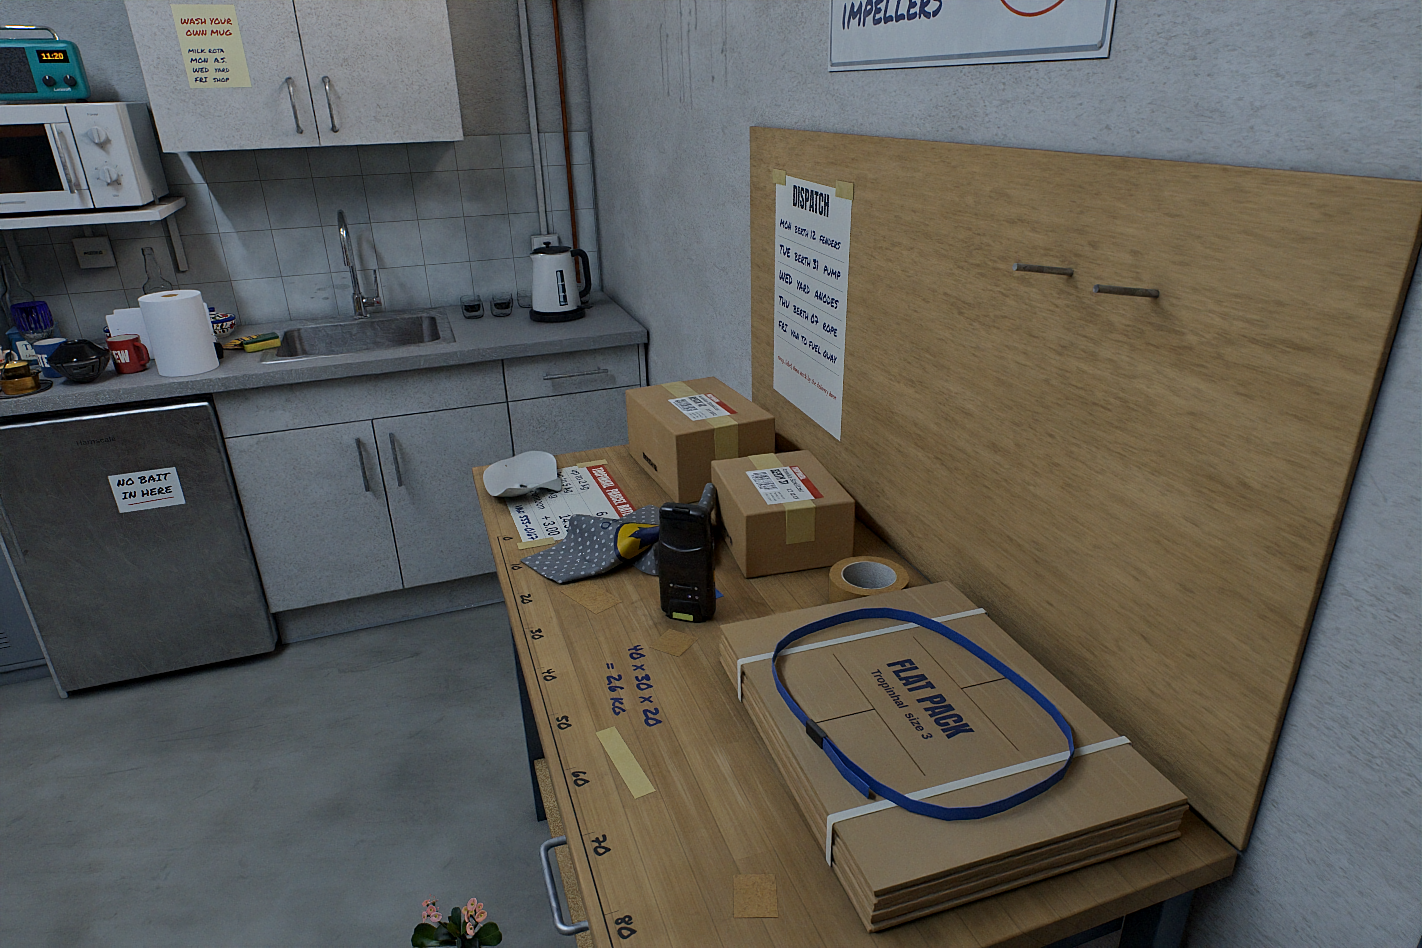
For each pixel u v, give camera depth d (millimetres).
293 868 1992
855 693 1006
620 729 1043
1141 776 877
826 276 1504
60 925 1868
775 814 916
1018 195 1013
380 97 2533
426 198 2951
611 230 3008
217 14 2336
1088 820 827
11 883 1972
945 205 1150
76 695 2592
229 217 2780
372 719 2461
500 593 3005
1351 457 694
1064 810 838
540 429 2769
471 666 2678
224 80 2394
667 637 1214
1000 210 1047
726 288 2019
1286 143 716
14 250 2614
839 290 1467
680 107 2126
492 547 1472
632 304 2889
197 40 2342
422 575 2816
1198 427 826
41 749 2379
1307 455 728
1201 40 774
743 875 846
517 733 2394
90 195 2338
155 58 2327
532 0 2846
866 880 773
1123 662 970
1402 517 675
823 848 870
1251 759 828
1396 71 631
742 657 1075
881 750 920
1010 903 811
